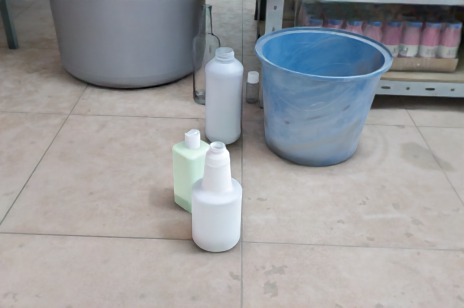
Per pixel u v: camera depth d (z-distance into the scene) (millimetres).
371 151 1142
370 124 1252
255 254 850
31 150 1113
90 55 1328
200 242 846
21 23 1855
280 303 761
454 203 984
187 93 1379
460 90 1270
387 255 855
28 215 923
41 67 1510
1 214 924
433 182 1043
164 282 792
